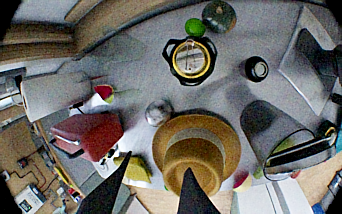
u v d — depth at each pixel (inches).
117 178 3.00
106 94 11.66
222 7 6.35
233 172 11.78
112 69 12.10
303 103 7.93
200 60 7.86
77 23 9.66
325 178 35.79
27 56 5.06
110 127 11.70
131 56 11.11
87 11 8.58
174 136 11.90
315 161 2.05
